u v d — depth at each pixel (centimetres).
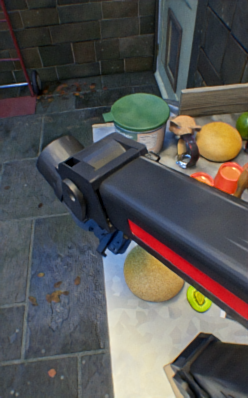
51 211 173.3
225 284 14.4
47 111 235.0
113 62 256.8
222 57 115.7
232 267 13.8
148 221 17.9
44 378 120.2
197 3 139.5
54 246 158.7
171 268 19.1
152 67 265.3
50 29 227.6
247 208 16.3
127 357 49.2
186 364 33.9
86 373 120.8
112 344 50.6
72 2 214.5
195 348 37.1
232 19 102.9
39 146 209.7
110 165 22.3
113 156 24.2
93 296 141.0
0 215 173.0
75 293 142.2
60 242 160.1
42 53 242.3
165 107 72.2
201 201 17.6
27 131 220.4
